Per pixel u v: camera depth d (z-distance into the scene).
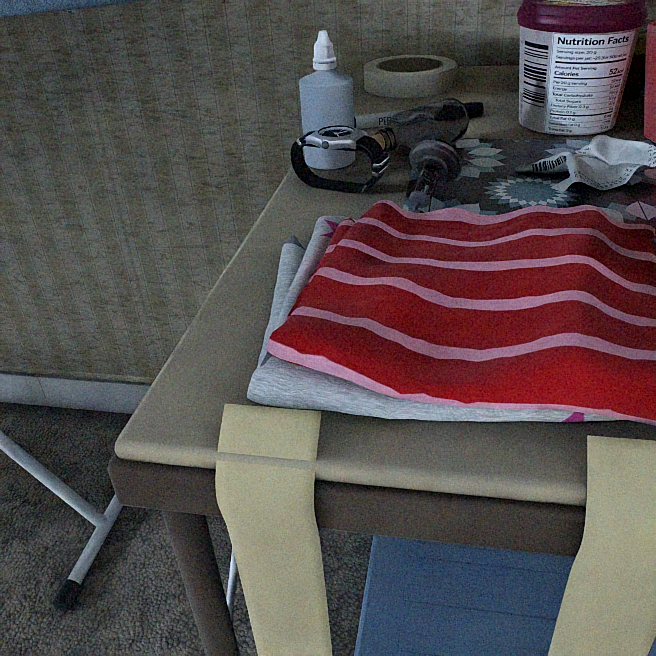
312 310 0.338
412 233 0.438
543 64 0.596
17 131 1.107
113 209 1.159
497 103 0.727
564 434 0.294
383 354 0.311
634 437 0.290
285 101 0.993
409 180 0.546
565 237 0.392
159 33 0.971
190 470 0.305
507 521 0.279
